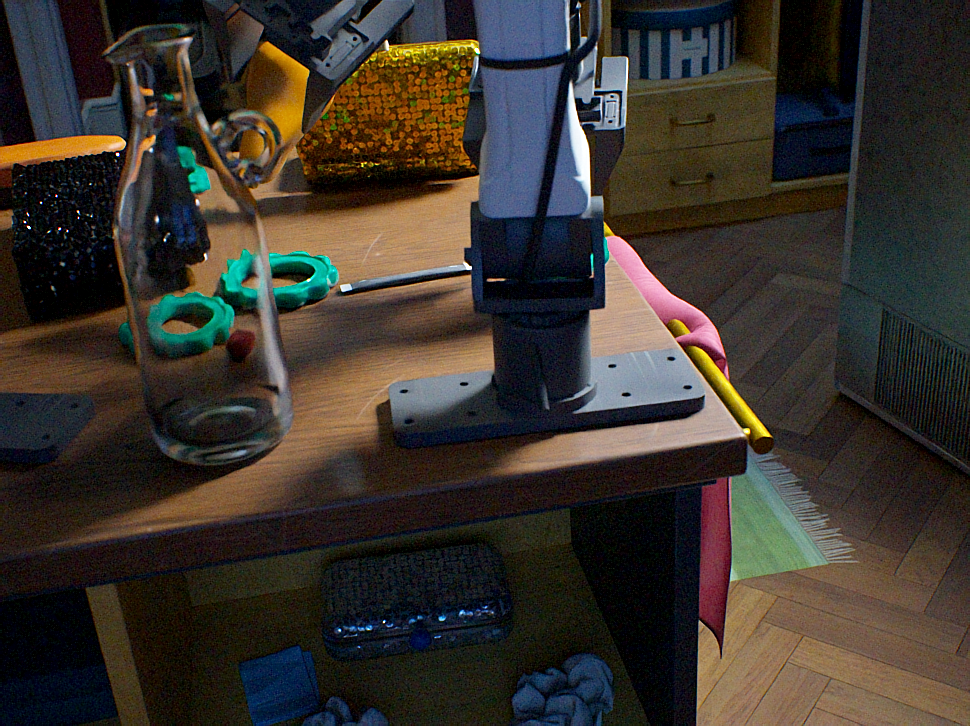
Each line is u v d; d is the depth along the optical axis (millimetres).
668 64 3221
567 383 781
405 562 1119
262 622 1133
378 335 924
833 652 1907
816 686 1846
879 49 2205
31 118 3465
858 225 2375
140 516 735
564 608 1121
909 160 2204
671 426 783
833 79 3345
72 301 1017
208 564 755
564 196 726
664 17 3162
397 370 874
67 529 728
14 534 727
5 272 1081
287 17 867
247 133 927
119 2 4993
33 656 1021
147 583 908
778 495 2280
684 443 765
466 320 936
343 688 1049
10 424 822
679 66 3224
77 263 976
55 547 715
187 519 729
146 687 837
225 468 775
